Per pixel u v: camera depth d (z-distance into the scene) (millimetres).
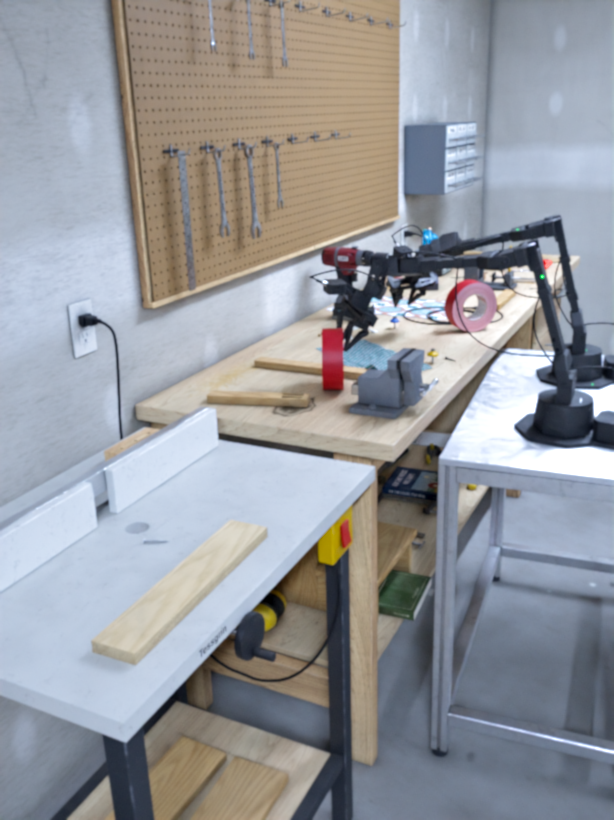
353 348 2295
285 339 2419
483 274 3040
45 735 1788
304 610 2236
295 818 1628
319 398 1918
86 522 1362
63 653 1069
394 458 1655
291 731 2149
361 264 2540
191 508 1449
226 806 1640
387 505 2809
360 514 1792
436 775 1992
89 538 1358
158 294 1904
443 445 3280
